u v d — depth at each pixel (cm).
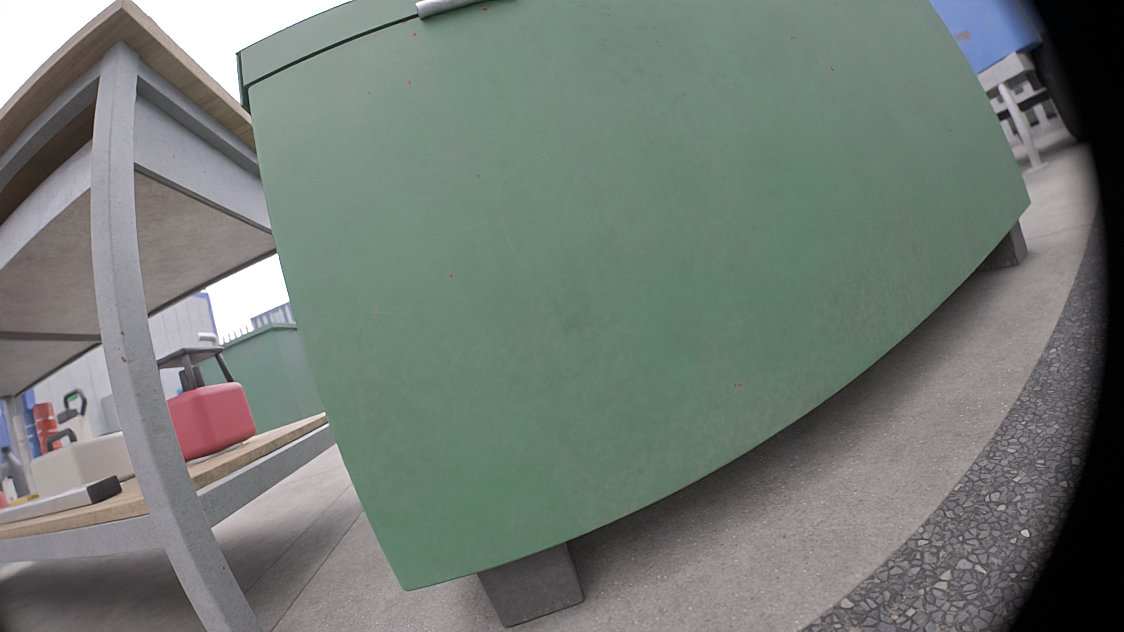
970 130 29.9
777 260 26.7
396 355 25.4
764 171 27.6
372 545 48.2
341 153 27.1
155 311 83.7
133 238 31.0
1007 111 73.6
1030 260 28.3
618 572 27.3
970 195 28.4
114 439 59.0
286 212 26.5
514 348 25.6
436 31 28.6
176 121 46.4
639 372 25.5
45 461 46.4
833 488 23.6
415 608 30.8
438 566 23.6
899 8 32.2
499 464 24.6
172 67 40.2
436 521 24.1
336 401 25.0
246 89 29.0
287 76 28.0
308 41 28.3
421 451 24.7
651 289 26.2
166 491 25.2
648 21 29.2
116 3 27.2
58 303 53.2
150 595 40.1
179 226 56.5
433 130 27.4
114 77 30.1
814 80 29.1
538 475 24.6
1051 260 23.7
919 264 27.0
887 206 27.6
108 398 258.2
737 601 18.7
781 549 21.0
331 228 26.4
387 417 24.9
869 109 29.0
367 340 25.5
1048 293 20.4
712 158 27.6
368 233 26.4
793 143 28.0
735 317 26.1
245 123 59.8
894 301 26.5
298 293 25.8
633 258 26.5
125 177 31.0
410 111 27.6
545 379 25.4
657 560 26.8
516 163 27.2
